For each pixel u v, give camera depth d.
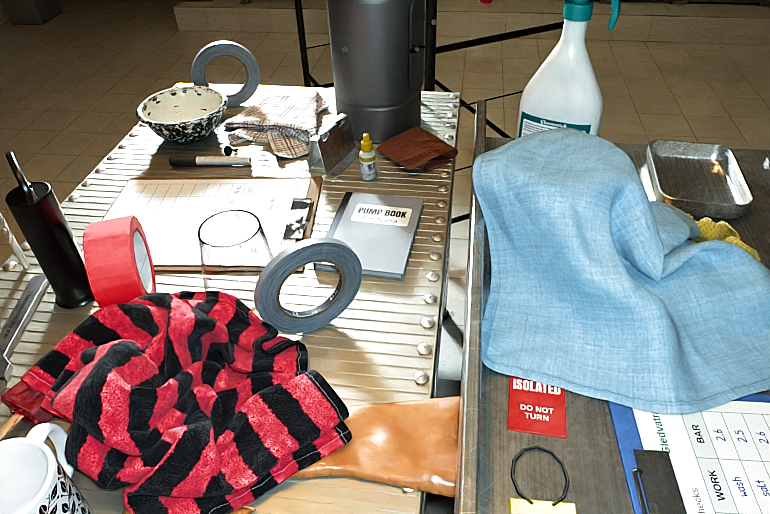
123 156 1.021
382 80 0.956
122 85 3.155
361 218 0.844
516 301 0.618
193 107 1.104
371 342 0.680
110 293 0.662
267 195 0.909
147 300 0.638
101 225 0.680
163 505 0.512
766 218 0.724
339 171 0.961
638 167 0.820
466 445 0.429
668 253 0.602
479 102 0.855
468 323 0.523
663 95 2.885
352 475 0.548
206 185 0.936
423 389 0.626
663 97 2.867
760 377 0.539
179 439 0.501
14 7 3.896
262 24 3.689
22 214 0.645
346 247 0.646
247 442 0.556
